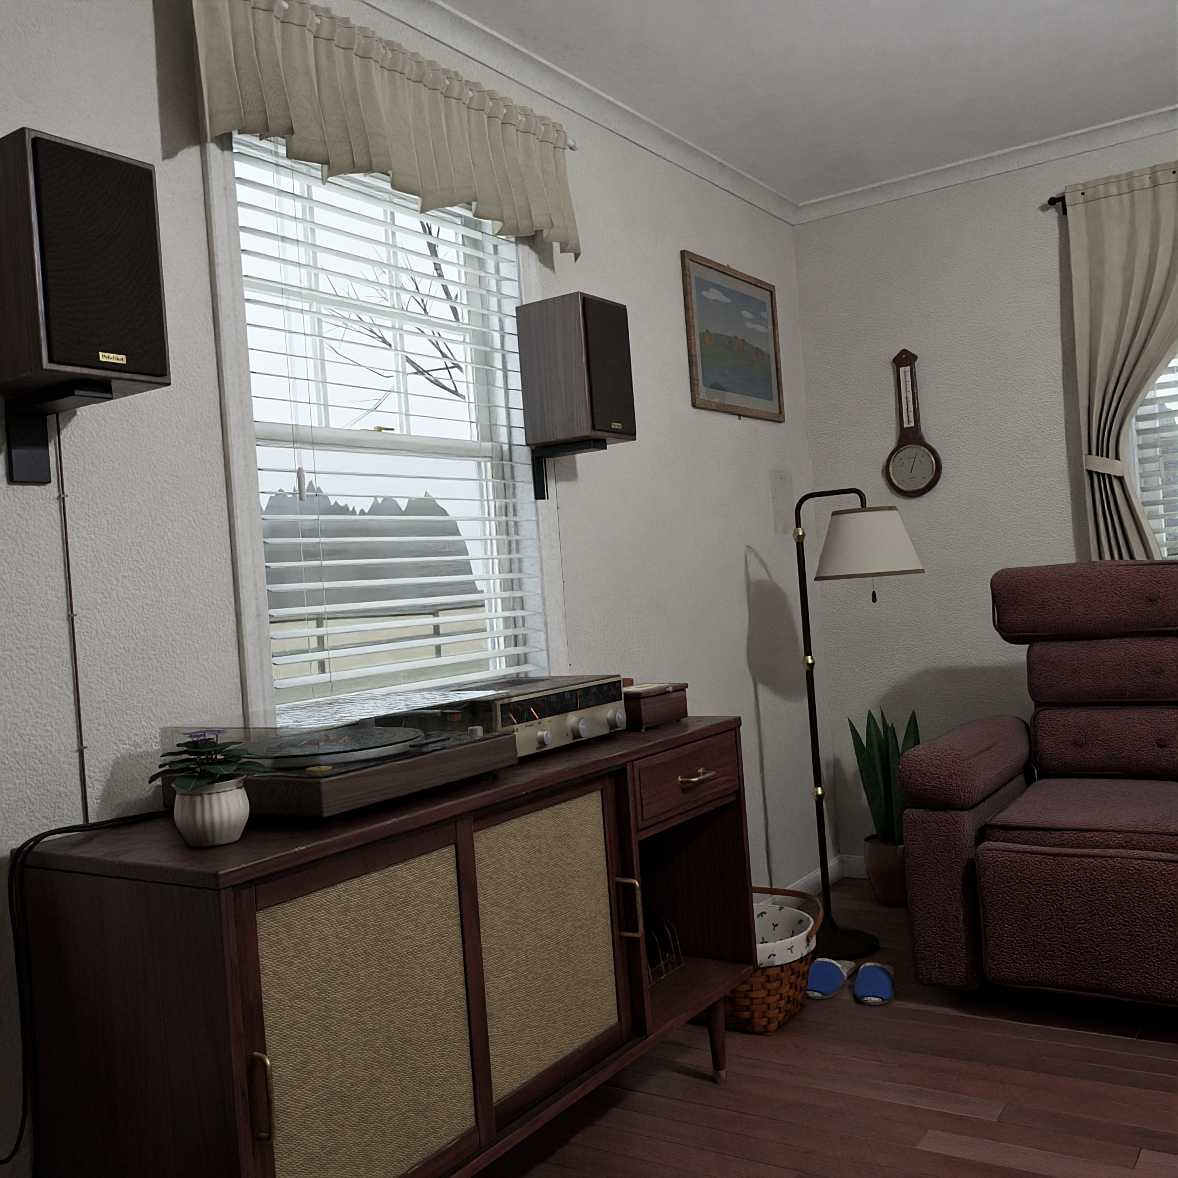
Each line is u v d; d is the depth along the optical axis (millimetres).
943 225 3863
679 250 3445
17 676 1697
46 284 1533
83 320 1572
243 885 1446
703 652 3414
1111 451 3539
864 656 4076
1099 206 3548
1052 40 2935
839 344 4078
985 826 2914
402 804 1773
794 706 3915
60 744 1746
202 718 1958
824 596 4147
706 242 3592
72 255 1565
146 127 1938
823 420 4122
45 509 1749
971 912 2789
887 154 3663
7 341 1567
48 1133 1636
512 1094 1895
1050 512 3717
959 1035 2686
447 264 2607
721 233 3681
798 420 4090
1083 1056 2525
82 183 1584
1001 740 3062
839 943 3314
